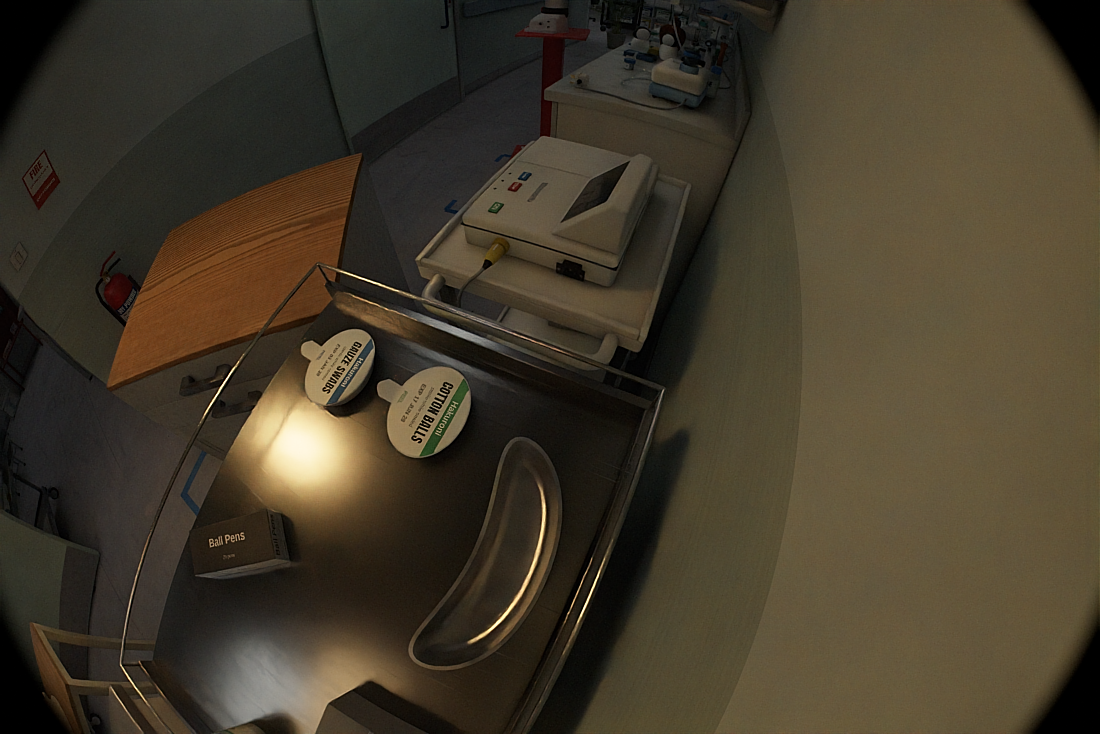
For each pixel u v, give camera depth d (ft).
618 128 2.871
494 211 1.961
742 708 0.354
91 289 2.303
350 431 1.329
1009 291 0.174
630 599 1.219
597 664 1.143
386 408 1.385
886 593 0.248
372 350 1.424
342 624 0.973
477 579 1.084
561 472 1.301
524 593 1.069
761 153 1.644
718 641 0.541
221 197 4.206
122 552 2.701
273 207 2.455
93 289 2.342
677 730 0.453
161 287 2.029
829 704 0.220
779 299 0.958
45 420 3.213
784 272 0.969
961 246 0.260
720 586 0.658
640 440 1.260
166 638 0.728
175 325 1.837
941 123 0.265
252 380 2.196
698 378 1.694
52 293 1.551
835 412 0.520
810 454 0.555
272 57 3.543
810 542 0.447
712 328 1.758
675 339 3.008
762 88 1.938
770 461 0.702
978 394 0.213
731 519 0.769
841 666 0.246
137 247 2.963
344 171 2.671
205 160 3.546
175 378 1.839
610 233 1.737
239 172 4.321
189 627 0.804
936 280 0.315
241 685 0.744
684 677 0.567
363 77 5.525
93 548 2.469
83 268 2.050
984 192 0.201
